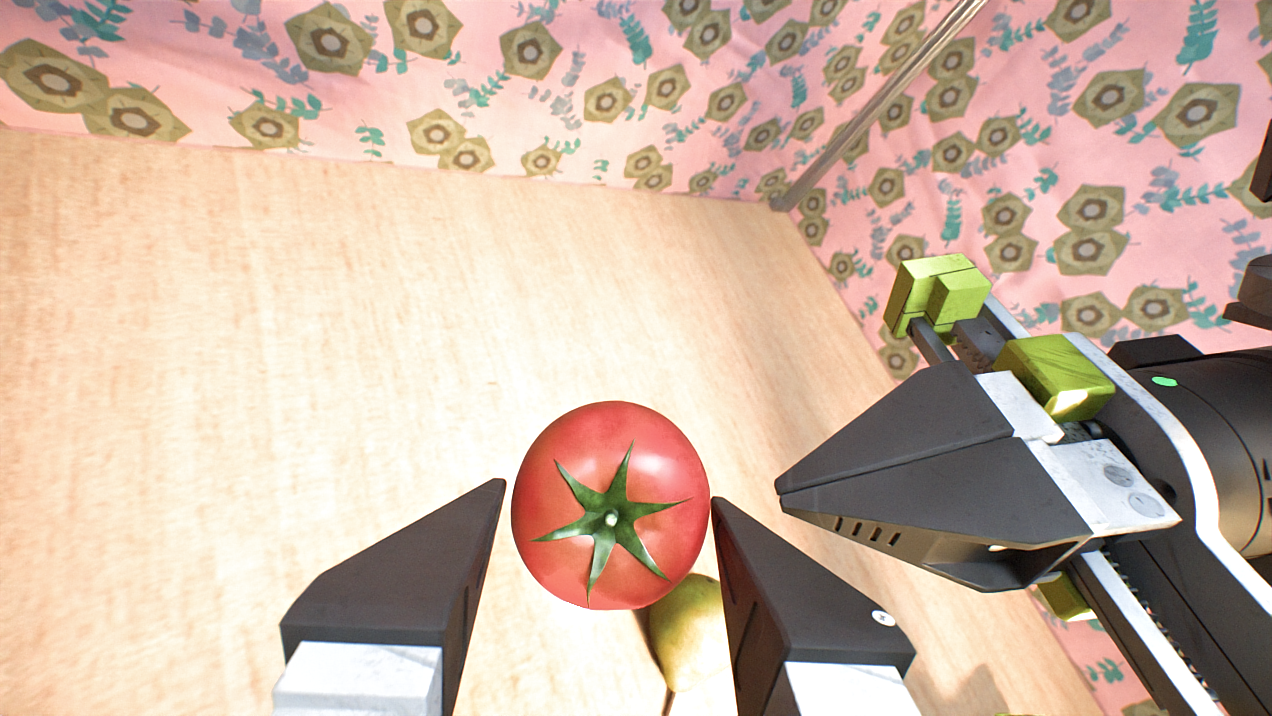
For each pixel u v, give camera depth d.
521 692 0.320
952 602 0.543
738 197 0.778
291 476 0.323
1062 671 0.567
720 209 0.749
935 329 0.182
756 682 0.101
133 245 0.351
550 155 0.560
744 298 0.658
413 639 0.083
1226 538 0.117
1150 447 0.122
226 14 0.342
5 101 0.338
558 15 0.427
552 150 0.555
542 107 0.502
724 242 0.707
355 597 0.086
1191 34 0.457
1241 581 0.106
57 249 0.328
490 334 0.448
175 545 0.281
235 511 0.301
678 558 0.129
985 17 0.585
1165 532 0.121
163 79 0.361
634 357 0.514
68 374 0.298
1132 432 0.126
